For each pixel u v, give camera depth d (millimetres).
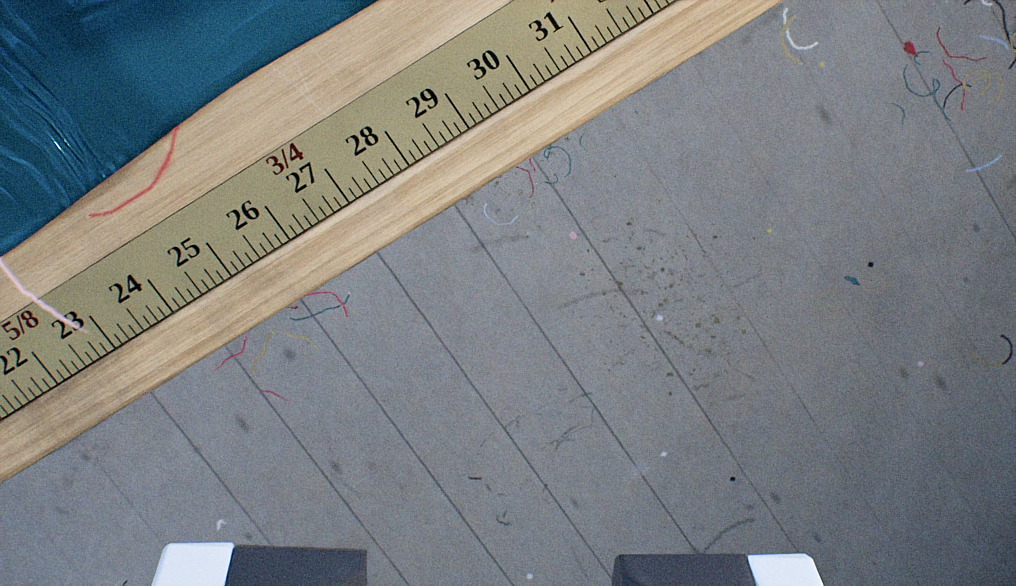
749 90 1582
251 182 627
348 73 617
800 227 1626
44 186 620
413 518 1690
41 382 645
